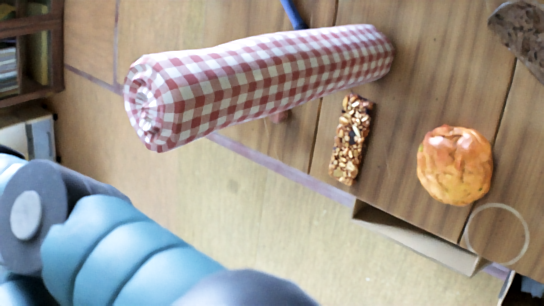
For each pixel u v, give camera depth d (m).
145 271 0.051
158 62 0.268
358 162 0.528
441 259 1.038
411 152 0.493
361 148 0.517
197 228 1.938
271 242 1.689
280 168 1.565
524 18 0.367
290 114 0.579
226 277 0.050
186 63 0.279
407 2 0.448
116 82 2.030
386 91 0.492
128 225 0.057
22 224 0.059
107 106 2.127
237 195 1.730
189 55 0.287
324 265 1.564
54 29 2.154
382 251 1.404
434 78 0.454
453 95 0.447
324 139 0.558
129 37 1.886
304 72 0.351
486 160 0.423
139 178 2.112
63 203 0.058
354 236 1.455
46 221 0.058
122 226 0.057
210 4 0.610
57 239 0.056
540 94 0.390
